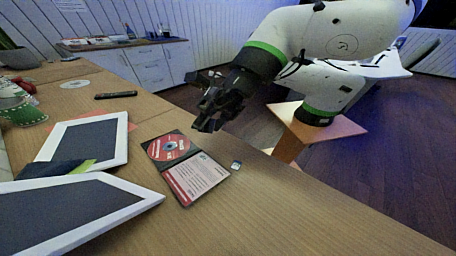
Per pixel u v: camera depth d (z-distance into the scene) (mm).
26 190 229
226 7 2540
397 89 2709
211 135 495
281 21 257
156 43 1663
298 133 536
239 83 275
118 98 659
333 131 556
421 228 898
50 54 1411
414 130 1708
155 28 1933
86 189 278
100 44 1394
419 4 199
